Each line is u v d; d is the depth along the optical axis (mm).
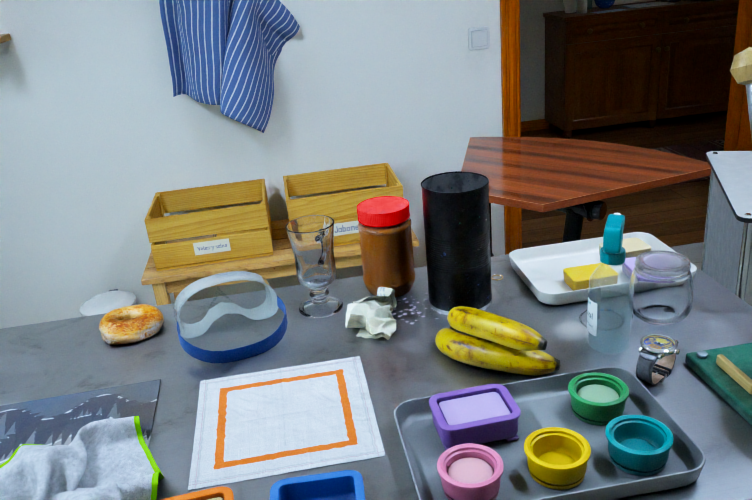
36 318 2849
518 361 932
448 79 2738
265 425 896
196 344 1102
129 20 2491
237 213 2431
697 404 861
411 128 2788
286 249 2547
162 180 2718
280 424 895
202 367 1039
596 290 996
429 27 2654
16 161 2611
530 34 5185
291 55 2617
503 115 2806
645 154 2248
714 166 1659
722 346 970
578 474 742
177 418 929
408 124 2781
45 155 2619
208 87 2499
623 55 4937
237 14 2419
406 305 1158
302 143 2746
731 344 972
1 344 1158
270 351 1063
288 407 927
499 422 803
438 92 2751
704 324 1025
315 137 2745
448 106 2778
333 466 817
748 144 2946
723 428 817
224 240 2458
